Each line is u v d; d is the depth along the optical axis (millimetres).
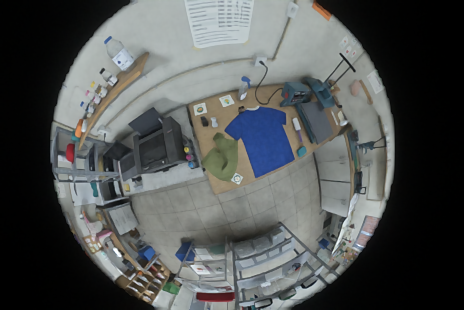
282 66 549
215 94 775
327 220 1001
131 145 720
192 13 119
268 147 694
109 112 367
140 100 483
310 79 578
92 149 392
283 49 371
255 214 1282
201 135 724
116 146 529
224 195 1347
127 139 733
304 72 604
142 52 205
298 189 1313
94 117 177
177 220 1281
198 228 1258
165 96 578
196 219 1288
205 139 718
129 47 133
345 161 651
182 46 284
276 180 1358
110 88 194
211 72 529
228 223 1270
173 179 667
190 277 937
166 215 1294
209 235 1233
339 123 724
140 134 570
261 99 765
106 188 1039
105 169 589
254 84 762
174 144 532
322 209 1186
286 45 330
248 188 1355
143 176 672
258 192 1340
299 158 678
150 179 668
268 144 698
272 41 317
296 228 1173
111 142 648
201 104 765
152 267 667
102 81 159
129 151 666
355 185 466
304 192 1296
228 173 675
